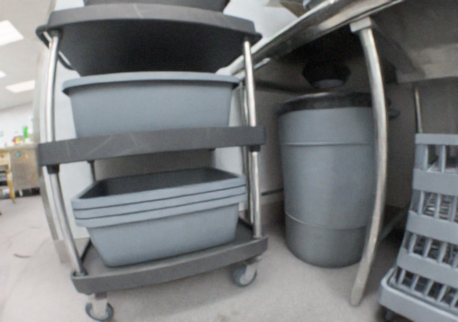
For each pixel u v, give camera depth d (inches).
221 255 20.84
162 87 18.43
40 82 23.61
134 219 17.54
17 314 11.85
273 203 47.72
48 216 26.50
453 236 7.74
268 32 43.41
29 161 78.43
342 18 14.20
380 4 10.02
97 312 15.91
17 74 91.50
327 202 24.83
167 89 18.69
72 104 15.07
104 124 16.79
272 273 27.50
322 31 16.99
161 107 18.87
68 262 28.02
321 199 25.32
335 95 21.02
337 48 19.98
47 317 14.01
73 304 18.08
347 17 13.64
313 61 25.22
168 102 19.05
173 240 20.72
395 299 11.31
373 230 15.60
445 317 6.07
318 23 17.11
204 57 26.44
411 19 9.85
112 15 13.41
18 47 63.88
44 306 15.65
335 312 17.12
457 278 6.57
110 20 13.56
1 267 19.50
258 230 23.76
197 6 19.08
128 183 29.98
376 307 15.54
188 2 18.47
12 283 17.04
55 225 27.30
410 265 11.11
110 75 15.33
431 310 7.58
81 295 20.37
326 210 25.09
